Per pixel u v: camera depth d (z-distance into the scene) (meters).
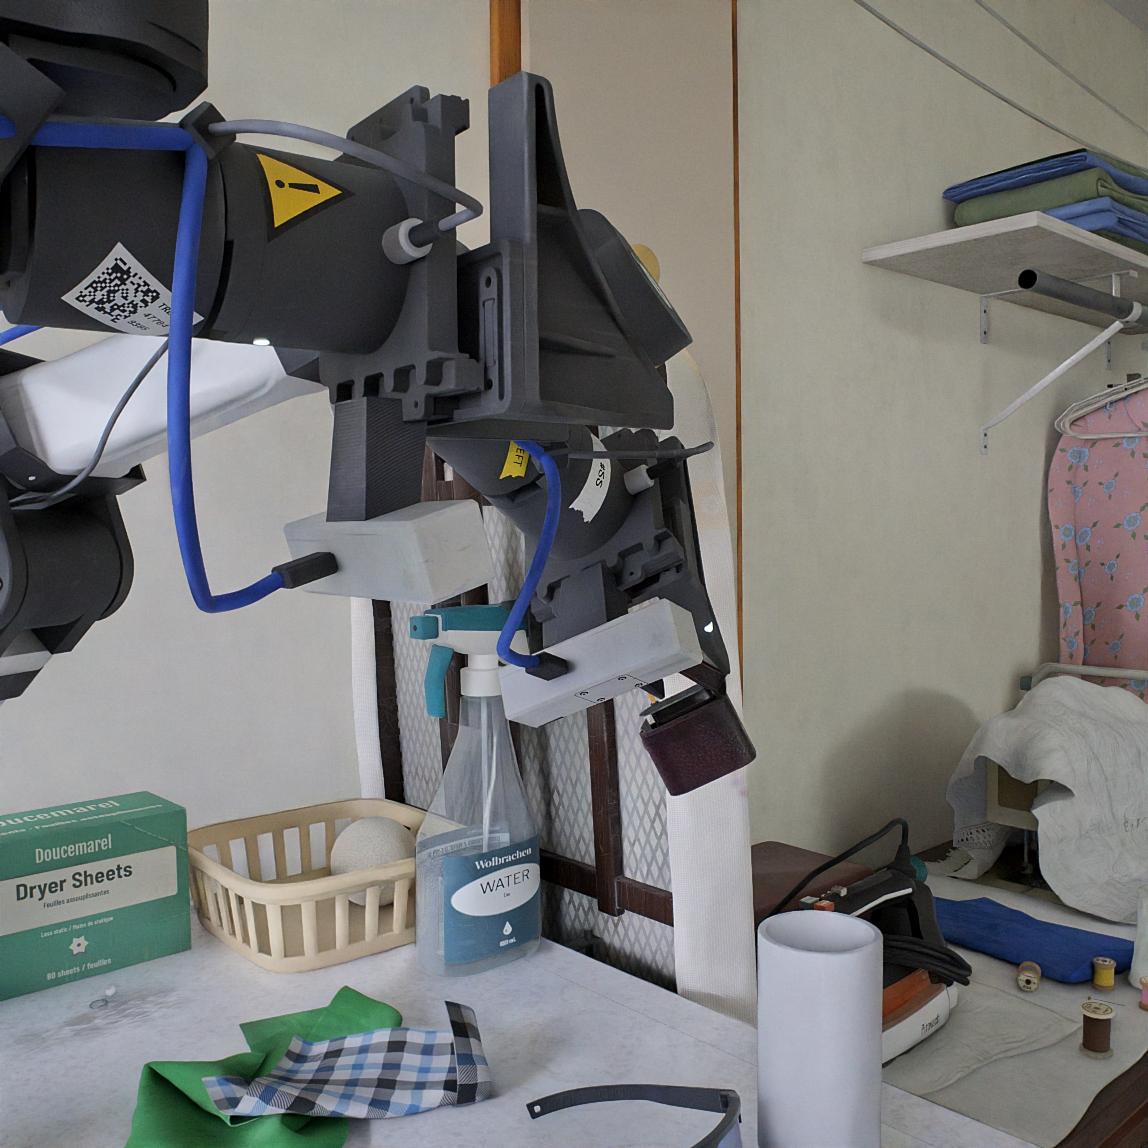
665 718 0.573
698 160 1.462
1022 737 1.534
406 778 1.097
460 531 0.315
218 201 0.286
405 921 0.825
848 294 1.755
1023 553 2.169
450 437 0.402
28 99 0.236
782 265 1.641
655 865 0.837
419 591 0.312
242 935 0.799
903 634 1.885
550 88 0.319
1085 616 2.201
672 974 0.832
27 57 0.264
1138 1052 1.065
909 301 1.874
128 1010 0.718
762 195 1.607
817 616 1.719
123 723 1.013
